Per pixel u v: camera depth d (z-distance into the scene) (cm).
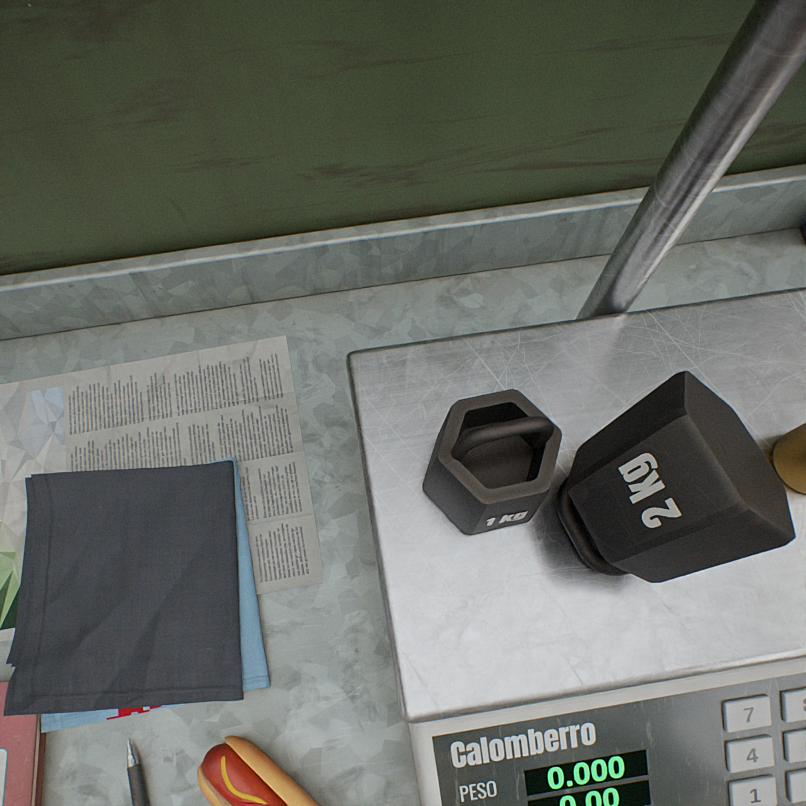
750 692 30.9
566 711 30.6
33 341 46.6
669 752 31.1
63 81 29.9
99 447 44.0
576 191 43.2
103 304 44.3
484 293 47.5
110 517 41.6
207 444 44.0
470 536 29.9
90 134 32.9
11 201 36.3
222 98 32.0
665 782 31.3
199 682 38.8
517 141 38.0
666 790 31.4
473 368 32.5
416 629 28.6
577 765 30.9
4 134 32.1
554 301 47.3
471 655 28.3
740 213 45.9
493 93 34.4
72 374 45.8
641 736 30.9
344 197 40.3
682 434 21.7
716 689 30.8
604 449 25.2
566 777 30.9
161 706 38.7
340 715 38.6
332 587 41.0
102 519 41.6
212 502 41.2
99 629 39.5
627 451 23.5
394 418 31.7
